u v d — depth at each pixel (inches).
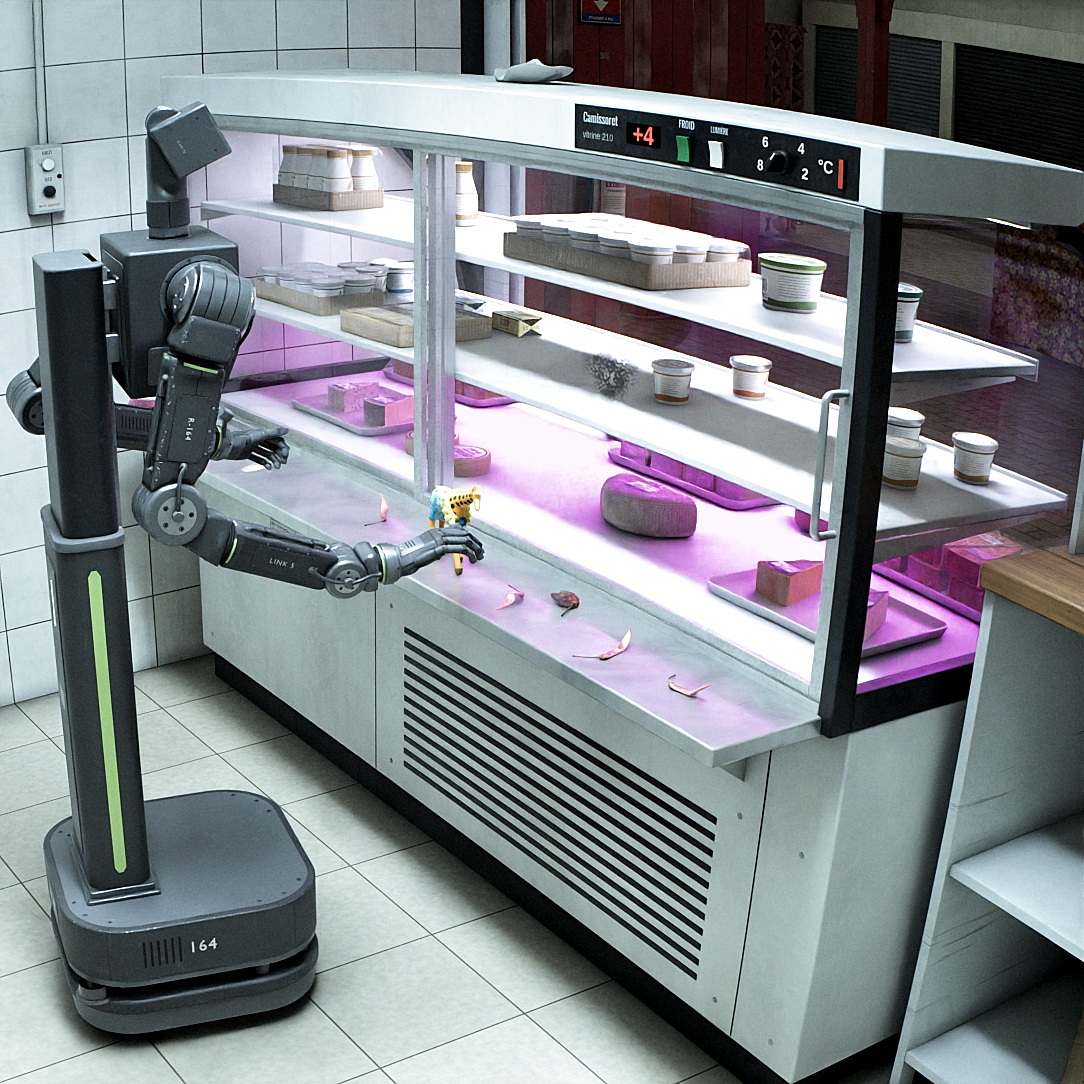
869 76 662.29
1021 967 103.85
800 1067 98.70
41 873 128.06
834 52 801.18
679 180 78.10
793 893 93.44
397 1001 112.81
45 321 85.12
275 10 129.20
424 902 123.47
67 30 121.09
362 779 138.84
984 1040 101.25
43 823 134.89
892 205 67.19
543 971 115.58
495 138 90.01
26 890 125.94
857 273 70.37
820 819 89.31
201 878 107.91
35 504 145.40
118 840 103.61
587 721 106.46
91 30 122.16
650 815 103.54
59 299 83.39
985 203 70.09
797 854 92.04
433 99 93.66
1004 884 90.53
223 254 83.24
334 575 91.77
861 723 84.90
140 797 102.86
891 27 752.23
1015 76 698.71
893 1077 102.26
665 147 77.79
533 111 85.93
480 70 143.01
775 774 91.55
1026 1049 100.31
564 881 114.99
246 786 139.56
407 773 130.36
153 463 84.96
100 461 89.63
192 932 104.06
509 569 102.59
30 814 136.27
